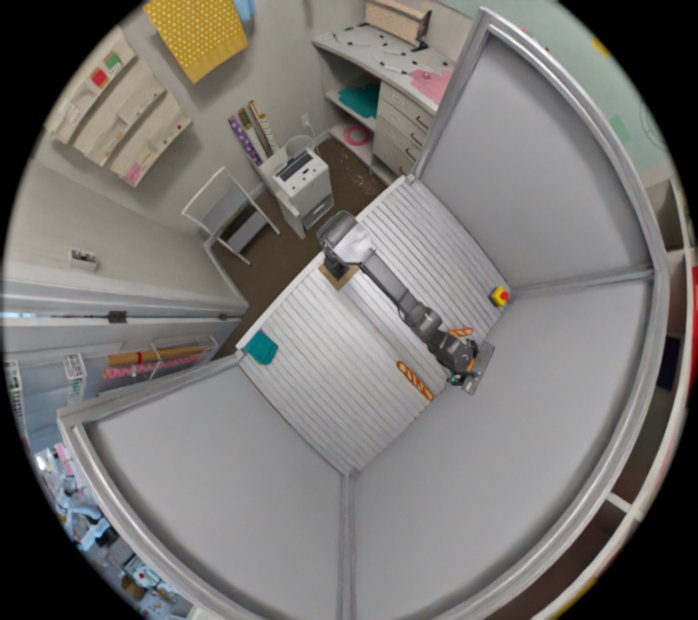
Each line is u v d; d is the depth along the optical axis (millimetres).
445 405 694
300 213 1275
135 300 555
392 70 684
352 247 358
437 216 813
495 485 315
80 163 315
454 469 443
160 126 472
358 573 333
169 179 840
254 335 783
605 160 184
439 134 547
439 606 158
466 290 802
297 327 794
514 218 556
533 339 529
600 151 184
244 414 609
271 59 697
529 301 669
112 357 479
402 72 676
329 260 588
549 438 284
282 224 1568
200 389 518
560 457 233
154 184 775
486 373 631
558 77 148
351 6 578
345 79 1109
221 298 1183
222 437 463
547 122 257
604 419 189
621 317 249
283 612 170
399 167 1202
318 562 339
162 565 105
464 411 588
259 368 787
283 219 1569
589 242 345
